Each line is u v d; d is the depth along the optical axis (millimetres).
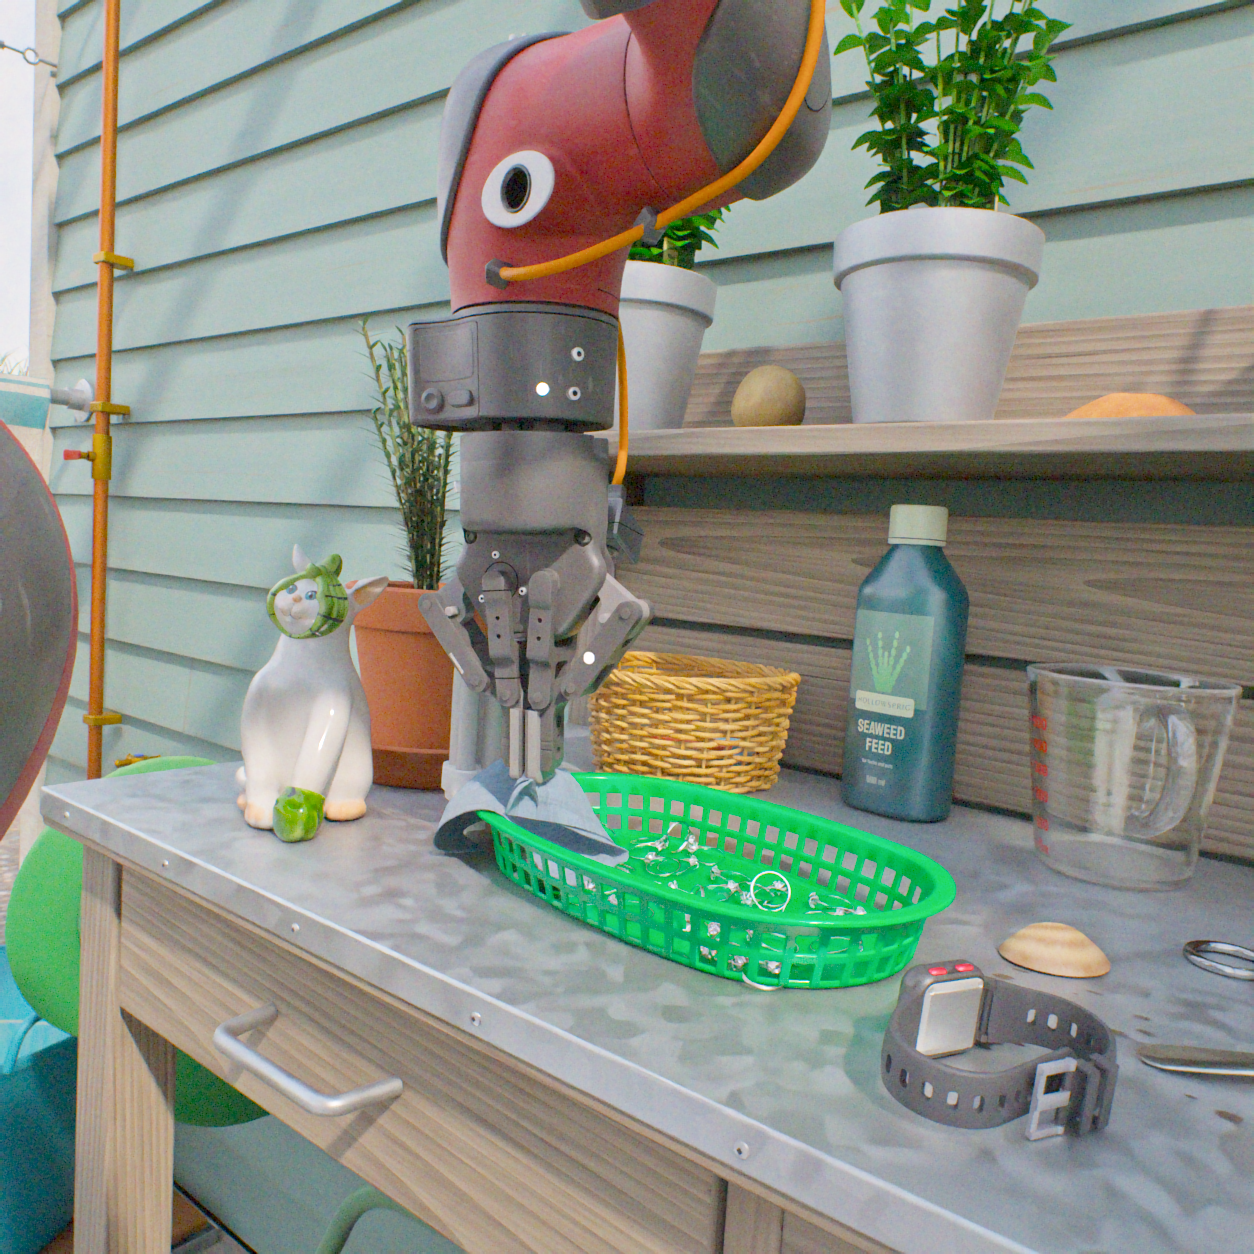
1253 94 679
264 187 1417
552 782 539
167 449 1602
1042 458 618
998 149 667
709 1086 331
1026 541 727
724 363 905
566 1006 382
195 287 1539
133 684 1683
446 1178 438
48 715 192
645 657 866
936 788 689
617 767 746
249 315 1437
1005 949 460
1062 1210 279
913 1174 291
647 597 942
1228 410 663
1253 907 558
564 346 477
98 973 640
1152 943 491
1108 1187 291
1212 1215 281
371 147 1269
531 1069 374
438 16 1187
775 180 423
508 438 482
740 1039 365
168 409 1585
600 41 423
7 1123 1303
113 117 1599
